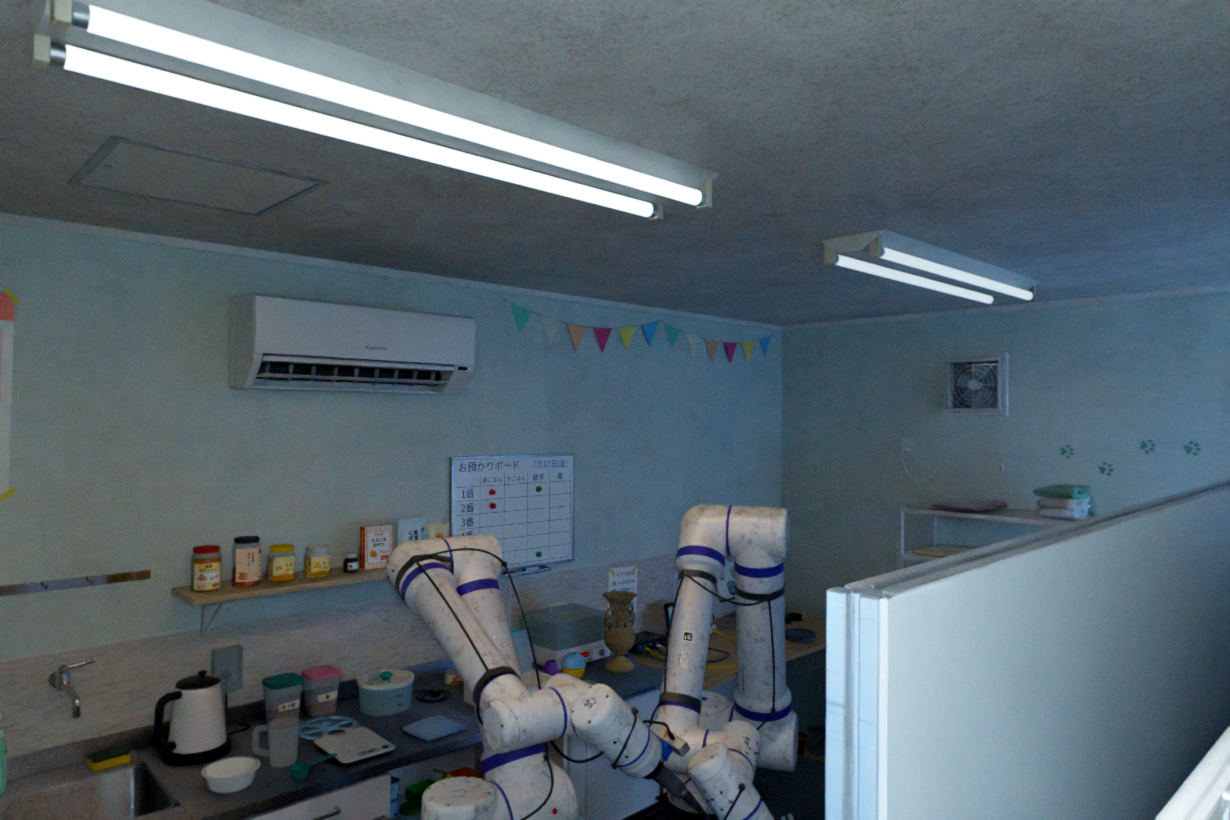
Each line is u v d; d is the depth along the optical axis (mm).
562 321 3601
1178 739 1167
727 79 1316
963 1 1066
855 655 562
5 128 1568
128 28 1034
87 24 1008
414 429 3095
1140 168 1759
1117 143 1603
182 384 2537
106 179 1892
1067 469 3633
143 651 2462
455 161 1545
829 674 567
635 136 1585
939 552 3755
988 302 3274
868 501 4339
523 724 1553
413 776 3071
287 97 1278
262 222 2312
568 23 1134
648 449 3977
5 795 2132
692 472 4203
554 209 2143
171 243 2505
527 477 3446
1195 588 1253
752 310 4083
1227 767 282
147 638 2467
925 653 578
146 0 1050
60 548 2317
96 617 2378
